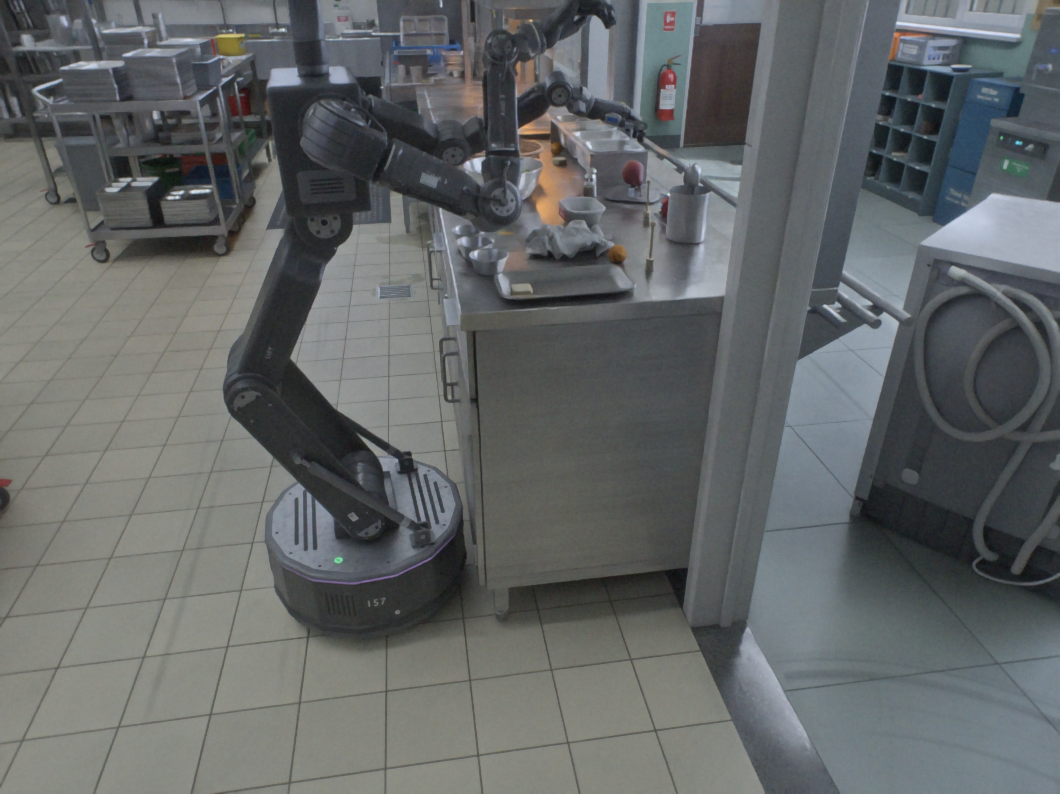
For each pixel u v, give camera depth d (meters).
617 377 1.624
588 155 2.313
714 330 1.602
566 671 1.840
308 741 1.682
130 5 7.435
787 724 1.708
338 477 1.736
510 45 1.416
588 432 1.683
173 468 2.604
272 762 1.640
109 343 3.478
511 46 1.417
